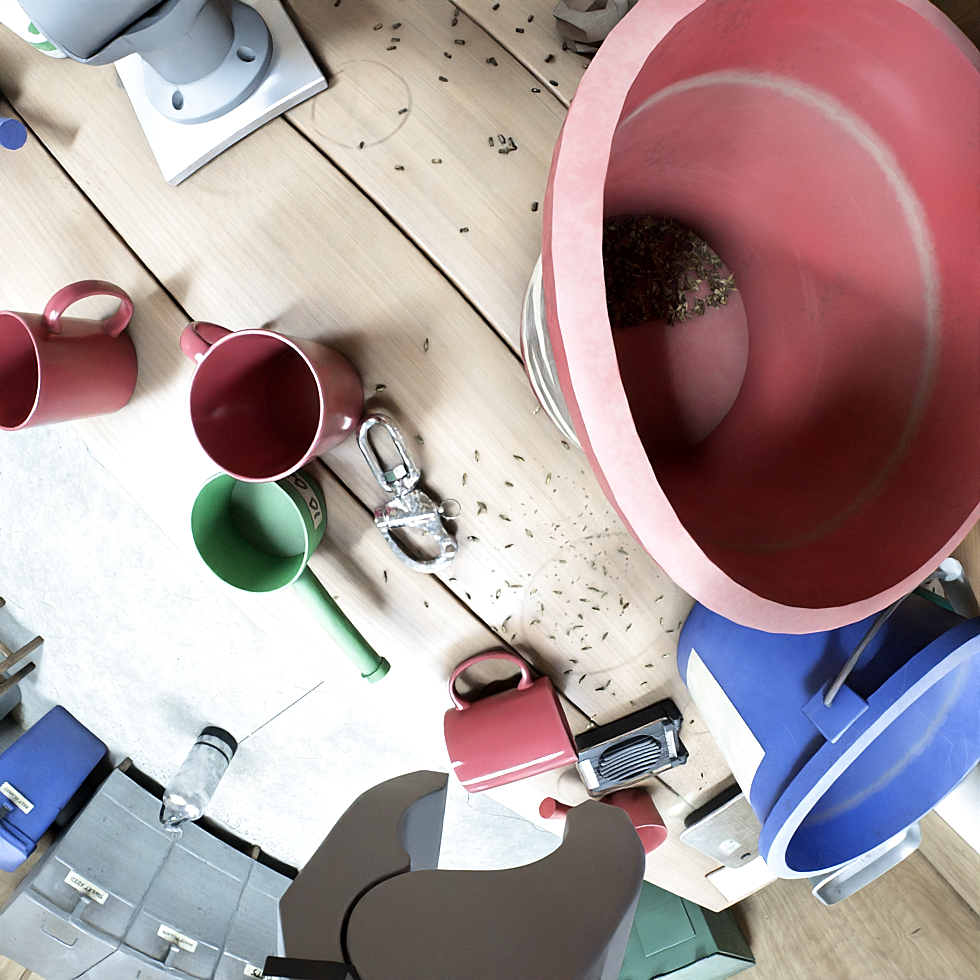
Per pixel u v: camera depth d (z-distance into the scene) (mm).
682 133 147
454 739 305
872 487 155
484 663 354
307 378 281
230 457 217
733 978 1123
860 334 175
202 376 196
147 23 140
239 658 1417
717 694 273
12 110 200
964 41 58
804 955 1019
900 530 131
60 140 214
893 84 82
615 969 64
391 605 336
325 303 270
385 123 232
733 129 140
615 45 70
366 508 317
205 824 1782
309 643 347
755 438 249
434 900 67
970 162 83
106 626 1387
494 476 307
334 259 261
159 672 1448
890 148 104
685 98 118
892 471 149
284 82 208
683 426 291
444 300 271
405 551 314
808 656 208
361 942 53
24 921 851
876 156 111
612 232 252
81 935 908
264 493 303
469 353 282
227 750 1469
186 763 1311
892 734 238
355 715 1494
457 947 54
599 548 325
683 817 448
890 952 818
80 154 221
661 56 80
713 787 431
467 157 241
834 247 167
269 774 1616
